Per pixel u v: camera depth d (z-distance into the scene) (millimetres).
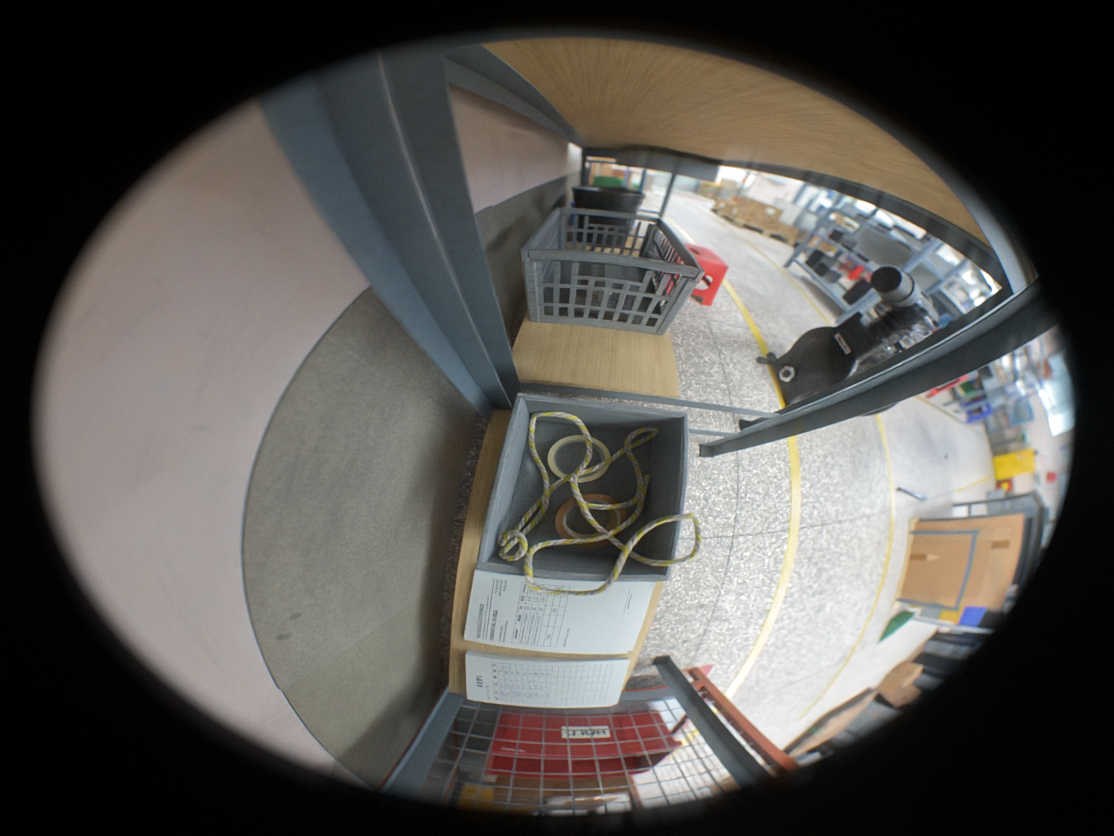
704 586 445
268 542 103
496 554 287
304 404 153
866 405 187
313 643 87
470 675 211
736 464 586
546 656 254
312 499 162
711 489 560
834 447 595
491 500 280
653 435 408
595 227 553
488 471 411
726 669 281
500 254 484
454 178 90
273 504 119
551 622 286
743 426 625
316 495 167
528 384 500
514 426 321
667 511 295
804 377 568
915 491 466
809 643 262
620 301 442
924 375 97
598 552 349
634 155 465
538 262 358
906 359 151
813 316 928
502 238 457
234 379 89
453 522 530
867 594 303
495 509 278
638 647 259
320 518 167
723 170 2461
